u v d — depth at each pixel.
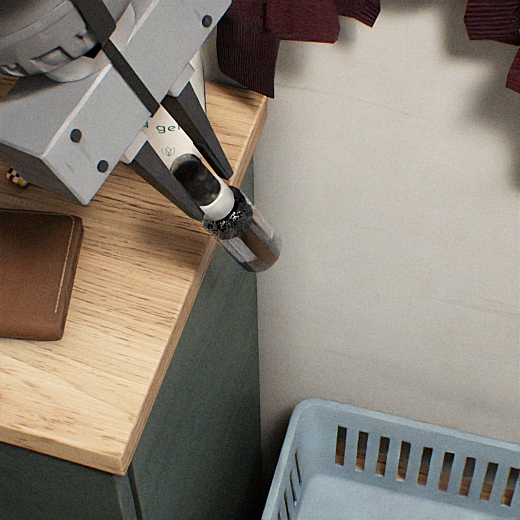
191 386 1.043
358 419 1.269
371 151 1.041
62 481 0.930
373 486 1.348
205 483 1.194
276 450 1.490
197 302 0.994
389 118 1.005
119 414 0.872
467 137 0.996
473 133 0.990
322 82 0.996
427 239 1.107
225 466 1.270
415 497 1.342
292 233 1.158
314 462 1.341
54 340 0.903
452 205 1.063
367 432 1.281
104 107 0.665
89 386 0.884
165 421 0.986
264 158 1.088
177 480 1.076
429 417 1.333
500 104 0.958
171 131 0.936
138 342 0.901
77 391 0.882
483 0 0.837
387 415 1.261
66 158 0.657
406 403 1.325
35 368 0.891
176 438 1.036
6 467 0.940
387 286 1.177
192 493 1.148
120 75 0.666
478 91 0.955
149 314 0.913
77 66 0.654
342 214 1.115
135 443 0.882
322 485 1.352
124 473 0.875
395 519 1.331
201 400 1.092
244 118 1.004
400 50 0.946
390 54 0.952
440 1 0.899
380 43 0.946
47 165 0.651
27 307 0.896
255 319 1.238
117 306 0.917
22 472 0.938
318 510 1.338
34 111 0.665
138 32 0.667
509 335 1.180
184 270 0.932
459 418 1.317
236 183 0.987
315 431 1.302
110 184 0.973
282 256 1.189
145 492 0.979
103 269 0.933
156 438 0.972
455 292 1.154
